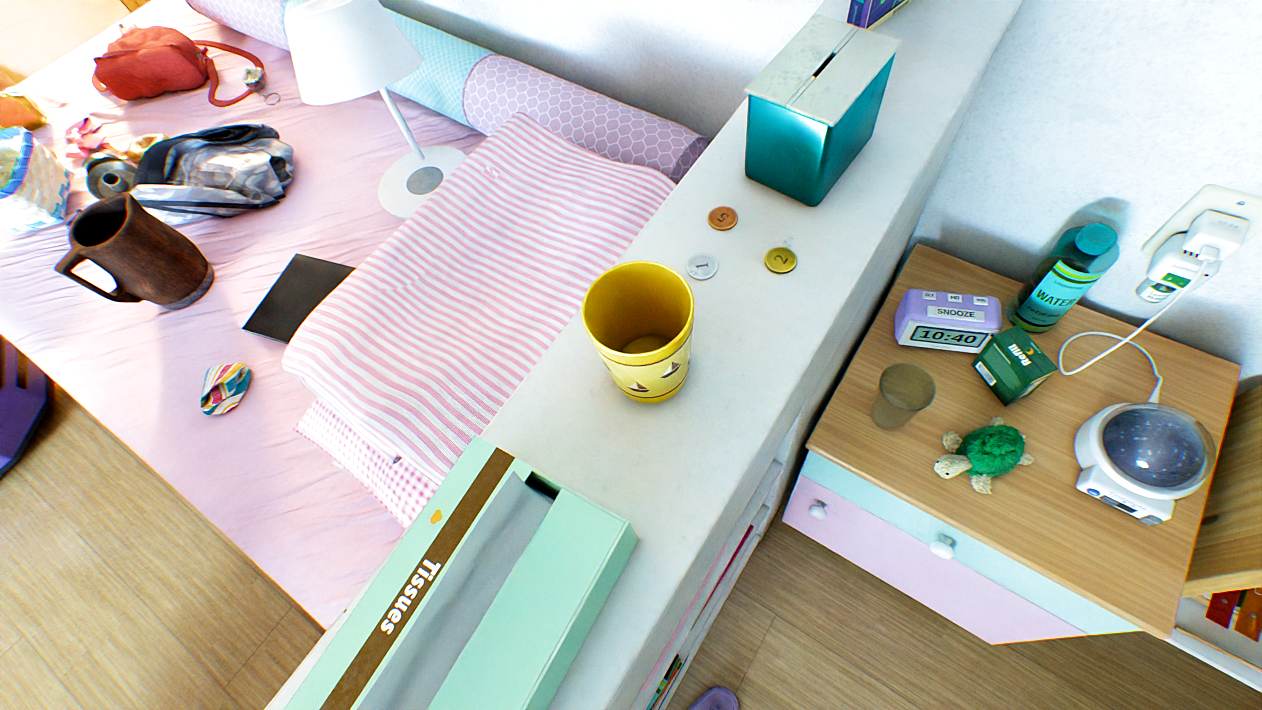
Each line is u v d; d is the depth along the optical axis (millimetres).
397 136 1258
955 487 796
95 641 1379
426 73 1163
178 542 1470
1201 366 838
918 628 1211
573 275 725
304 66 871
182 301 1076
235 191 1185
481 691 303
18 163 1151
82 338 1084
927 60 559
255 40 1485
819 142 431
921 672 1174
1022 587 830
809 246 472
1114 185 757
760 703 1178
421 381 651
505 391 663
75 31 2336
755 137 468
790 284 457
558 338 457
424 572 334
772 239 479
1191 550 732
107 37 1559
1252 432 798
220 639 1349
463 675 307
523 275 745
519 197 804
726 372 428
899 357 894
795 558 1300
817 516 1013
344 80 868
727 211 495
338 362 656
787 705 1172
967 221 925
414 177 1168
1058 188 800
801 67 440
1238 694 1112
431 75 1159
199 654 1339
